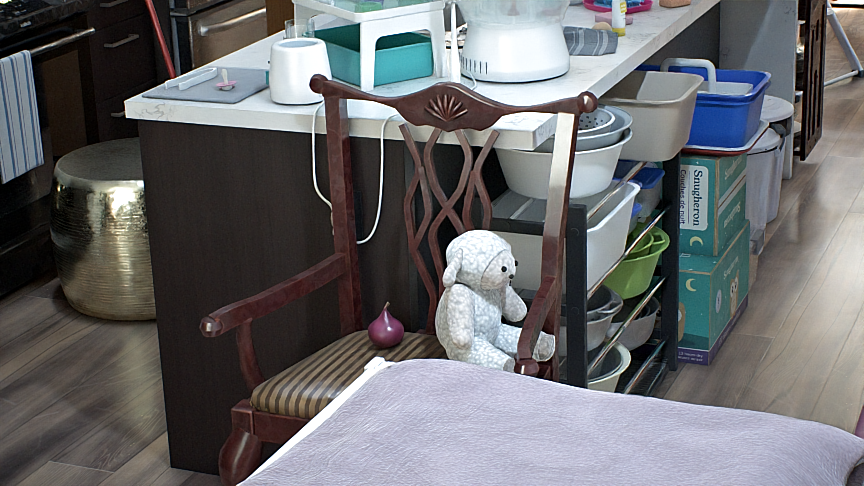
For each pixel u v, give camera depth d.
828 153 6.401
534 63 3.794
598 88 3.815
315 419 2.248
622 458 2.063
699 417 2.165
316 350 3.802
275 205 3.722
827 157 6.351
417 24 3.818
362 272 3.688
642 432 2.127
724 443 2.086
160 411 4.395
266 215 3.740
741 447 2.067
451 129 3.442
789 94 6.008
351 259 3.589
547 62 3.808
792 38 5.940
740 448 2.065
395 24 3.787
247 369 3.377
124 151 5.168
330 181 3.558
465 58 3.865
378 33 3.769
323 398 3.251
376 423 2.169
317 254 3.719
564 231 3.404
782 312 4.889
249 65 4.083
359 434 2.142
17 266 5.207
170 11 5.886
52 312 5.106
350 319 3.622
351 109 3.644
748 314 4.884
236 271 3.820
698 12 4.607
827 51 8.008
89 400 4.478
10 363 4.739
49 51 5.242
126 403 4.451
